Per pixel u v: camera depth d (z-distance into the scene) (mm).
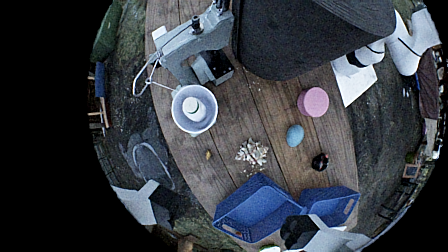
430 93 1406
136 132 993
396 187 1788
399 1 2419
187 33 204
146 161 991
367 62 472
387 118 1644
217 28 241
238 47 403
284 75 419
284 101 524
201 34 229
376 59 427
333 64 628
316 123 546
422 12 135
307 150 532
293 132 469
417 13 167
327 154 550
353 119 1480
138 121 1010
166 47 206
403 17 2242
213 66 396
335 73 629
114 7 599
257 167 488
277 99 519
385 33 146
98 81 692
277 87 522
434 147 1198
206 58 394
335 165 556
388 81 1693
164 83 438
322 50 216
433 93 1303
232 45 470
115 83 940
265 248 414
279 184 500
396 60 332
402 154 1783
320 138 546
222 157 466
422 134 2099
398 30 276
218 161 462
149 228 497
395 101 1712
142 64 1050
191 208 1046
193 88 306
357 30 138
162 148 1054
